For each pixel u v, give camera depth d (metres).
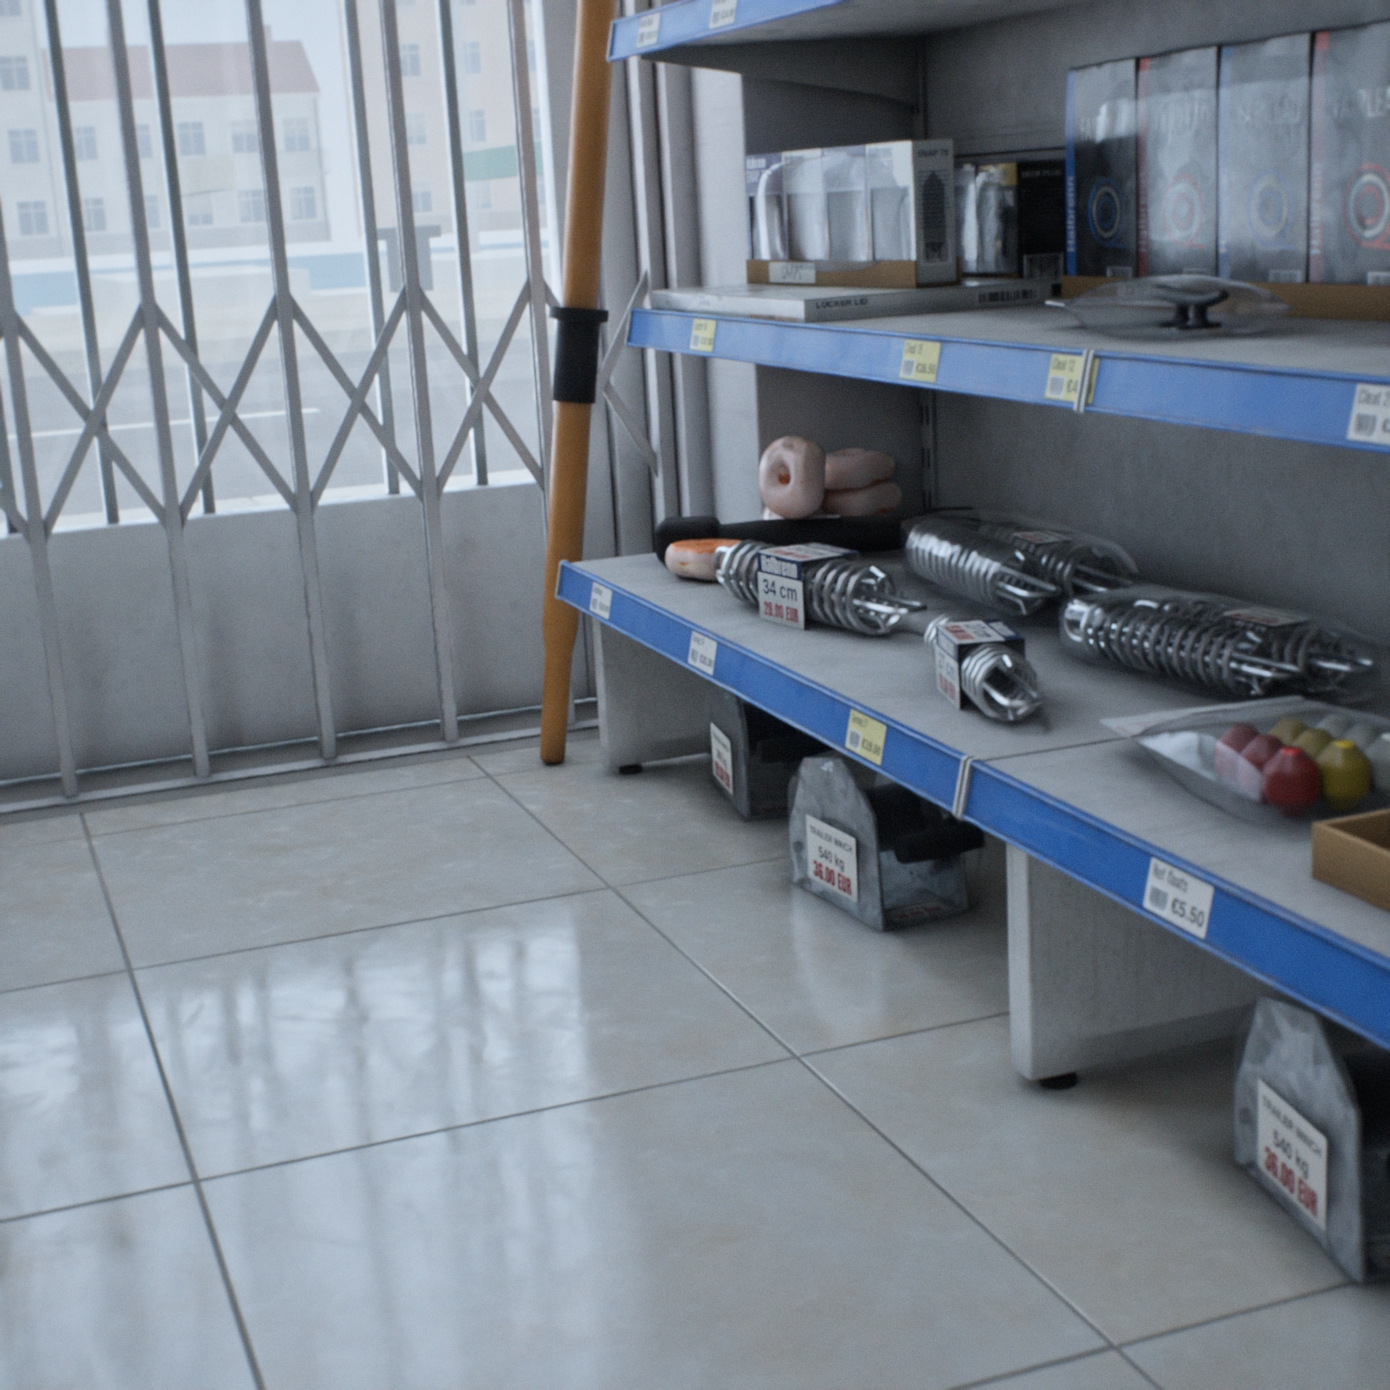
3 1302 1.279
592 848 2.109
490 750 2.503
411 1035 1.657
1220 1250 1.258
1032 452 2.209
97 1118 1.535
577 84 2.280
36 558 2.301
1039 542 1.857
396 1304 1.250
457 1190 1.391
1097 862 1.268
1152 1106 1.455
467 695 2.630
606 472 2.635
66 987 1.805
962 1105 1.474
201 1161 1.455
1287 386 1.196
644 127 2.442
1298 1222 1.285
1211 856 1.201
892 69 2.313
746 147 2.292
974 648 1.563
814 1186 1.367
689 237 2.456
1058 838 1.311
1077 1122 1.437
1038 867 1.442
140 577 2.459
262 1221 1.363
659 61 2.219
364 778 2.419
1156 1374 1.132
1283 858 1.190
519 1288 1.260
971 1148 1.408
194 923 1.951
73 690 2.458
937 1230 1.300
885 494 2.287
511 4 2.362
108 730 2.481
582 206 2.298
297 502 2.392
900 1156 1.402
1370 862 1.104
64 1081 1.606
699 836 2.127
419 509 2.560
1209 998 1.517
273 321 2.347
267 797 2.363
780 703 1.724
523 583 2.626
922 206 1.934
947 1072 1.530
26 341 2.265
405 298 2.394
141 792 2.390
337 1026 1.684
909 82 2.323
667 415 2.524
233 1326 1.236
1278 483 1.811
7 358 2.249
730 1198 1.357
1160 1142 1.401
